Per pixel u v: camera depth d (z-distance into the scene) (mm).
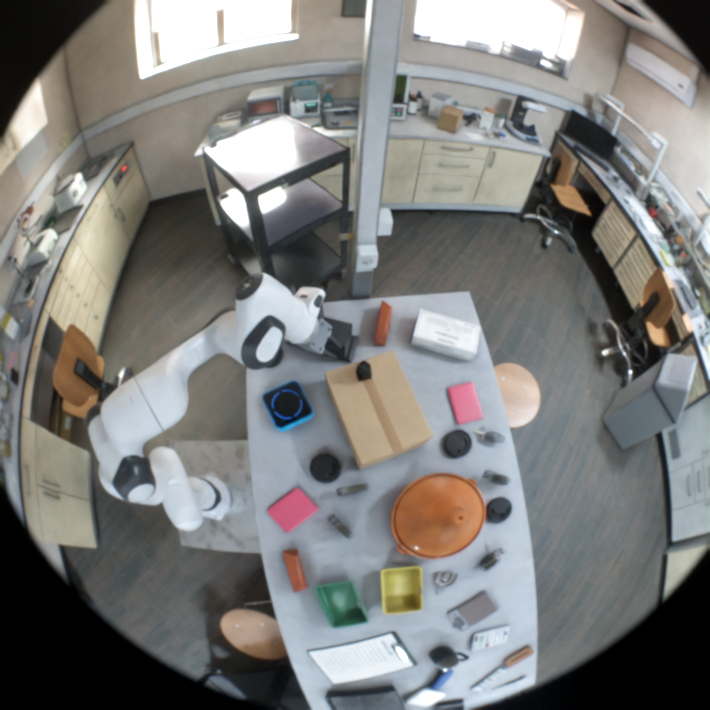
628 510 1461
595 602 1032
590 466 1707
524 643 545
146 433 426
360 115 736
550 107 2459
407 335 1269
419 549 784
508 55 2007
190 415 1761
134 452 418
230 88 2029
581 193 2758
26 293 1095
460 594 732
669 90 1227
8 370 817
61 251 1323
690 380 1153
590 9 1264
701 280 1629
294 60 1955
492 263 2605
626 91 1892
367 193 921
